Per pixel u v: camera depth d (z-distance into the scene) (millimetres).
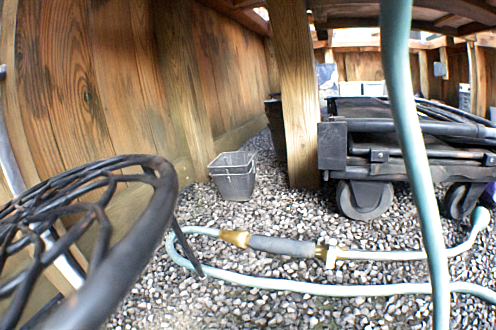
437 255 80
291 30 361
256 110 1282
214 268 290
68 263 212
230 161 562
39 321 144
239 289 266
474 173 168
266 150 884
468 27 233
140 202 447
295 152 481
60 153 289
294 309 217
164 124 573
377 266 242
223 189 500
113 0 326
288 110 445
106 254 56
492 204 190
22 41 154
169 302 250
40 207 97
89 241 309
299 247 292
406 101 80
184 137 605
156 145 547
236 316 221
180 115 576
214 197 553
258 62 1318
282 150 698
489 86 703
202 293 264
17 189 146
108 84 383
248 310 230
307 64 382
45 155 256
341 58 2196
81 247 289
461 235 204
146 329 197
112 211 371
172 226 227
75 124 318
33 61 195
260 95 1353
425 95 1505
